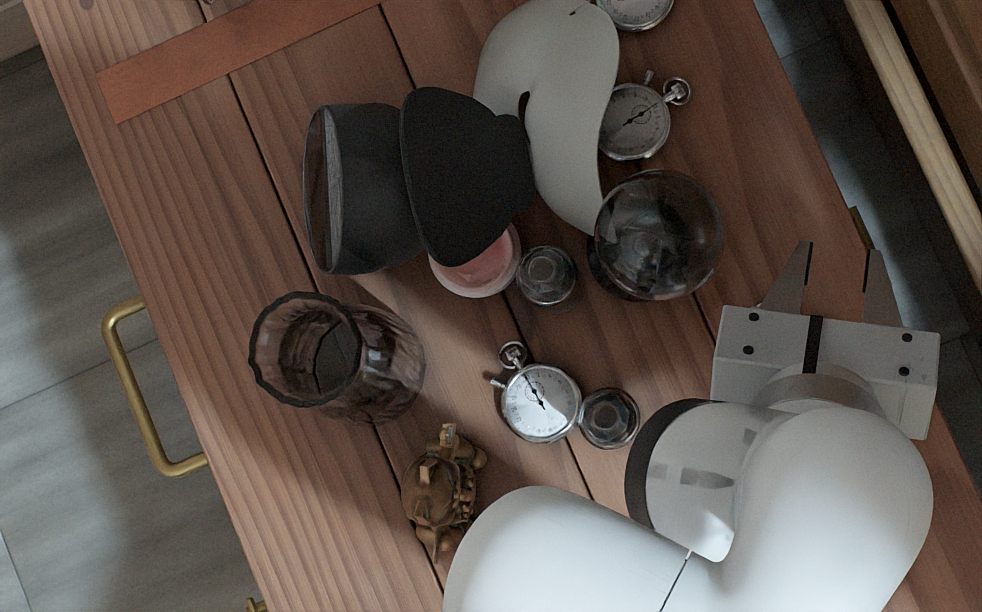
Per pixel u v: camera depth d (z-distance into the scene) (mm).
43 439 1820
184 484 1798
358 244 1185
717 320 1246
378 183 1174
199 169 1303
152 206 1305
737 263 1248
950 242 1353
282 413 1280
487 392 1263
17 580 1811
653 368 1249
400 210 1180
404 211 1181
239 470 1281
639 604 752
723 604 754
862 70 1406
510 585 761
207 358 1291
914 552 762
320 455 1274
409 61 1290
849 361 1054
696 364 1246
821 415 777
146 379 1812
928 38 1121
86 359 1821
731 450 884
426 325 1272
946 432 1220
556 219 1267
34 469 1819
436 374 1268
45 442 1820
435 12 1291
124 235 1306
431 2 1292
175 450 1802
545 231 1267
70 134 1844
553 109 1179
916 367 1049
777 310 1106
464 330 1269
